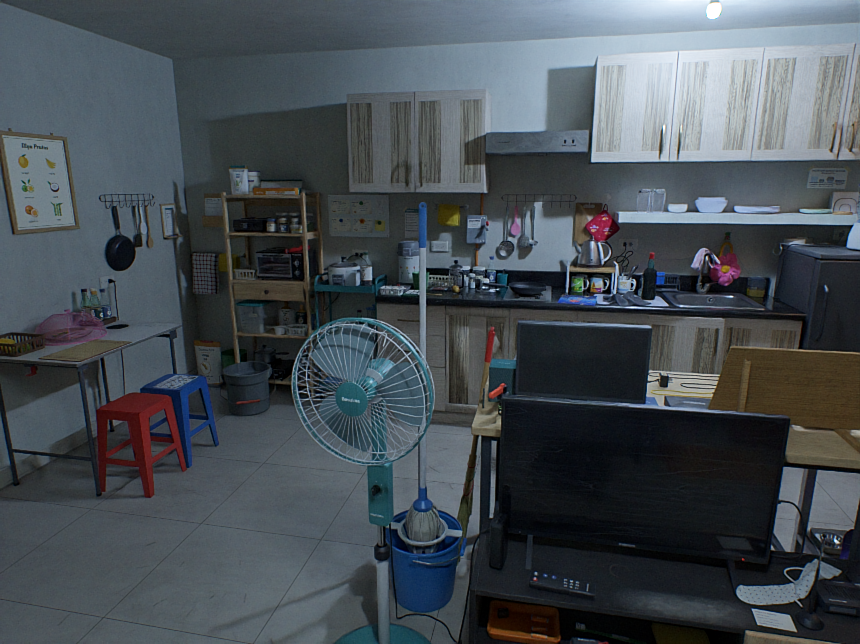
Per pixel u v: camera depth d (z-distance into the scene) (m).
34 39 3.017
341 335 1.545
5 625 2.022
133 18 3.103
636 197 3.661
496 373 1.944
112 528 2.593
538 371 1.771
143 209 3.884
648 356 1.690
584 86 3.577
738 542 1.514
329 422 1.627
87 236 3.423
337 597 2.156
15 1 2.814
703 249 3.514
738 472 1.472
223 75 4.050
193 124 4.181
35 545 2.472
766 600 1.441
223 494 2.878
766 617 1.387
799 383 1.621
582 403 1.519
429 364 3.609
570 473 1.569
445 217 3.850
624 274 3.765
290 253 3.962
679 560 1.600
